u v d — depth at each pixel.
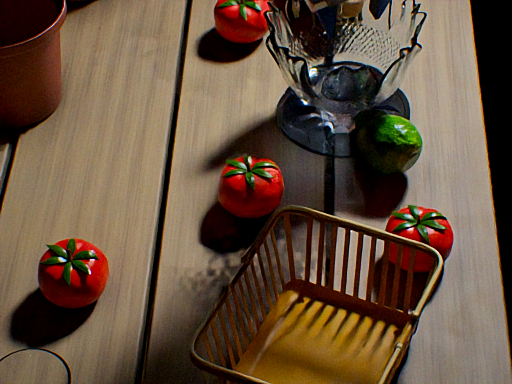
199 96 1.272
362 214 1.154
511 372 1.030
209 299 1.092
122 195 1.181
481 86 2.583
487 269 1.104
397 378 1.028
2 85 1.202
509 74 2.605
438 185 1.175
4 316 1.087
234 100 1.266
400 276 1.102
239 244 1.134
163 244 1.138
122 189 1.187
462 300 1.081
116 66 1.309
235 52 1.317
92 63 1.313
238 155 1.212
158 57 1.316
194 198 1.175
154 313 1.084
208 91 1.277
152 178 1.195
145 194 1.181
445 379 1.026
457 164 1.193
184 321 1.077
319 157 1.206
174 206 1.169
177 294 1.097
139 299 1.095
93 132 1.242
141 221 1.158
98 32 1.348
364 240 1.132
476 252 1.117
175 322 1.076
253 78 1.288
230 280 1.105
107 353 1.056
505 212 2.342
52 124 1.252
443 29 1.331
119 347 1.060
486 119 2.515
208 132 1.236
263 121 1.244
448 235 1.084
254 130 1.235
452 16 1.345
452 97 1.258
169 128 1.247
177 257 1.126
